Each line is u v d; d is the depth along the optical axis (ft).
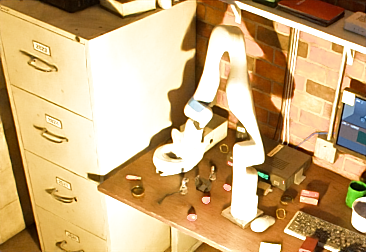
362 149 8.209
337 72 8.066
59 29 6.995
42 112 7.965
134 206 7.739
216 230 7.594
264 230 7.743
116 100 7.738
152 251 10.135
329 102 8.378
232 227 7.686
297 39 8.024
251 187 7.454
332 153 8.643
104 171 8.103
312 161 9.079
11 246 10.010
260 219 7.708
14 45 7.494
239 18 8.270
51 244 9.693
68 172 8.431
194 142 7.872
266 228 7.703
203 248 10.716
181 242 10.095
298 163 8.653
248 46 8.473
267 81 8.652
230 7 8.259
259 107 8.971
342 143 8.303
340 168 8.915
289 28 8.028
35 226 10.447
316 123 8.668
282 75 8.482
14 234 10.200
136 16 7.574
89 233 9.029
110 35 7.165
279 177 8.329
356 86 8.052
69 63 7.229
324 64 8.088
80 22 7.195
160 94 8.547
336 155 8.708
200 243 10.697
